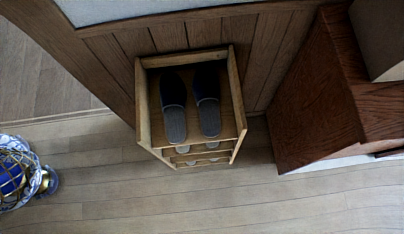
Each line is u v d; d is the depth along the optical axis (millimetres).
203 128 804
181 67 898
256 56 881
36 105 1662
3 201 1087
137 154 1501
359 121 530
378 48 518
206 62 884
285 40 803
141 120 724
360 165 1388
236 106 752
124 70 877
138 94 745
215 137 804
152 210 1391
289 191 1375
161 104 813
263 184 1396
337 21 613
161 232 1351
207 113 818
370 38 540
